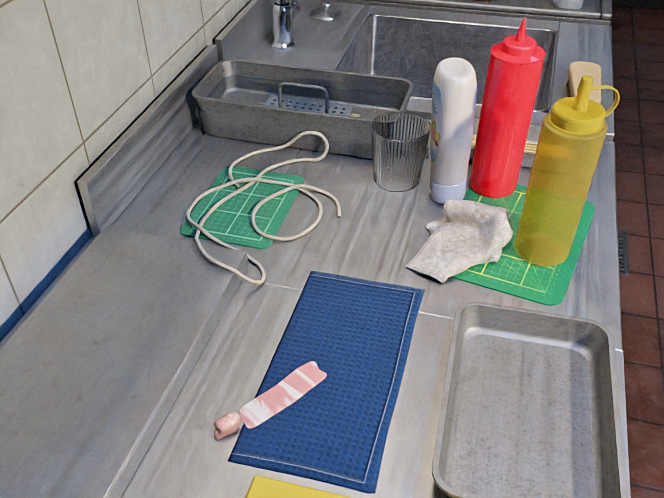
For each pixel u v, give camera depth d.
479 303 0.809
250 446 0.705
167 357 0.756
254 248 0.944
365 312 0.846
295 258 0.927
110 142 0.985
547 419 0.727
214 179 1.071
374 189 1.045
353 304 0.856
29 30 0.786
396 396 0.749
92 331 0.787
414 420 0.728
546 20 1.501
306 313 0.846
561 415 0.730
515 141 0.956
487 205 0.984
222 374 0.779
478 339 0.812
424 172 1.077
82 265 0.873
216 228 0.974
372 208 1.009
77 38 0.872
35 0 0.787
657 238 2.351
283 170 1.087
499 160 0.975
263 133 1.127
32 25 0.789
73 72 0.876
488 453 0.697
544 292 0.867
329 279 0.892
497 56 0.896
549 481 0.673
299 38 1.457
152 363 0.750
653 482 1.669
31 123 0.816
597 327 0.781
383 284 0.883
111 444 0.674
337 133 1.086
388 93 1.165
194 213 1.001
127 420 0.694
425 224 0.979
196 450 0.705
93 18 0.897
